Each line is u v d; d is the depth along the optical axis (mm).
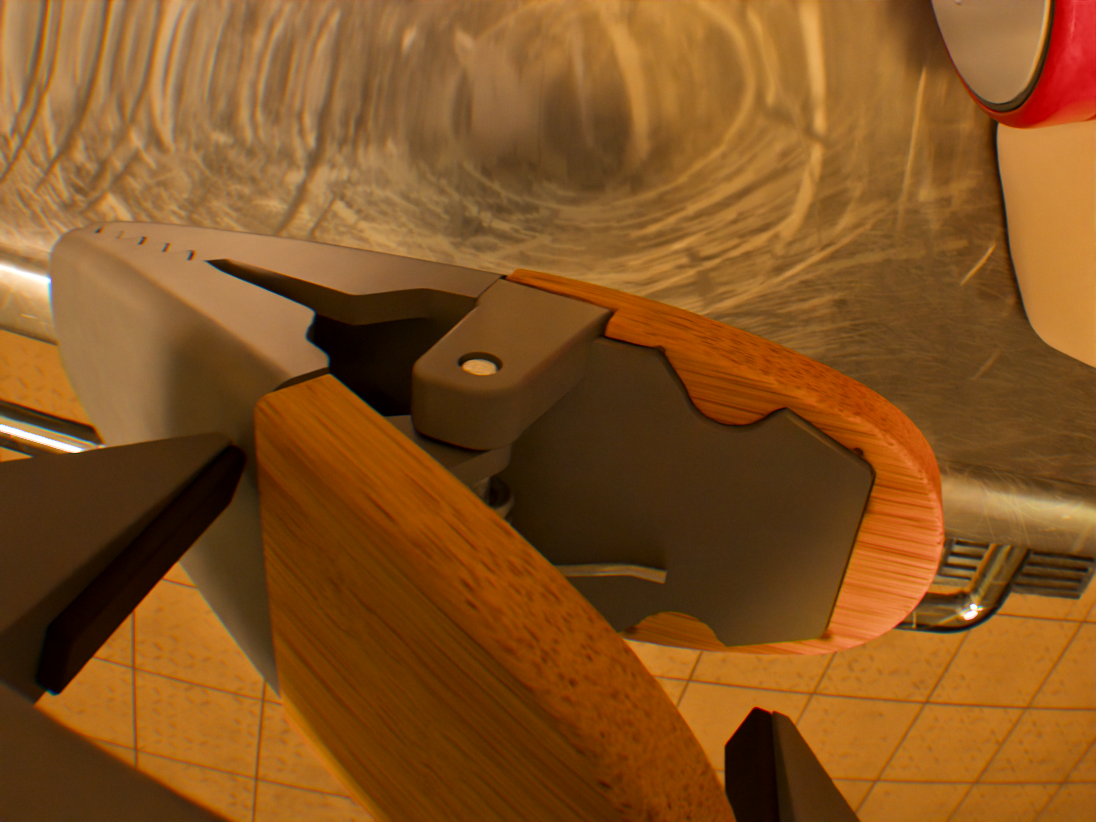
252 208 215
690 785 59
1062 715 1685
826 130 231
